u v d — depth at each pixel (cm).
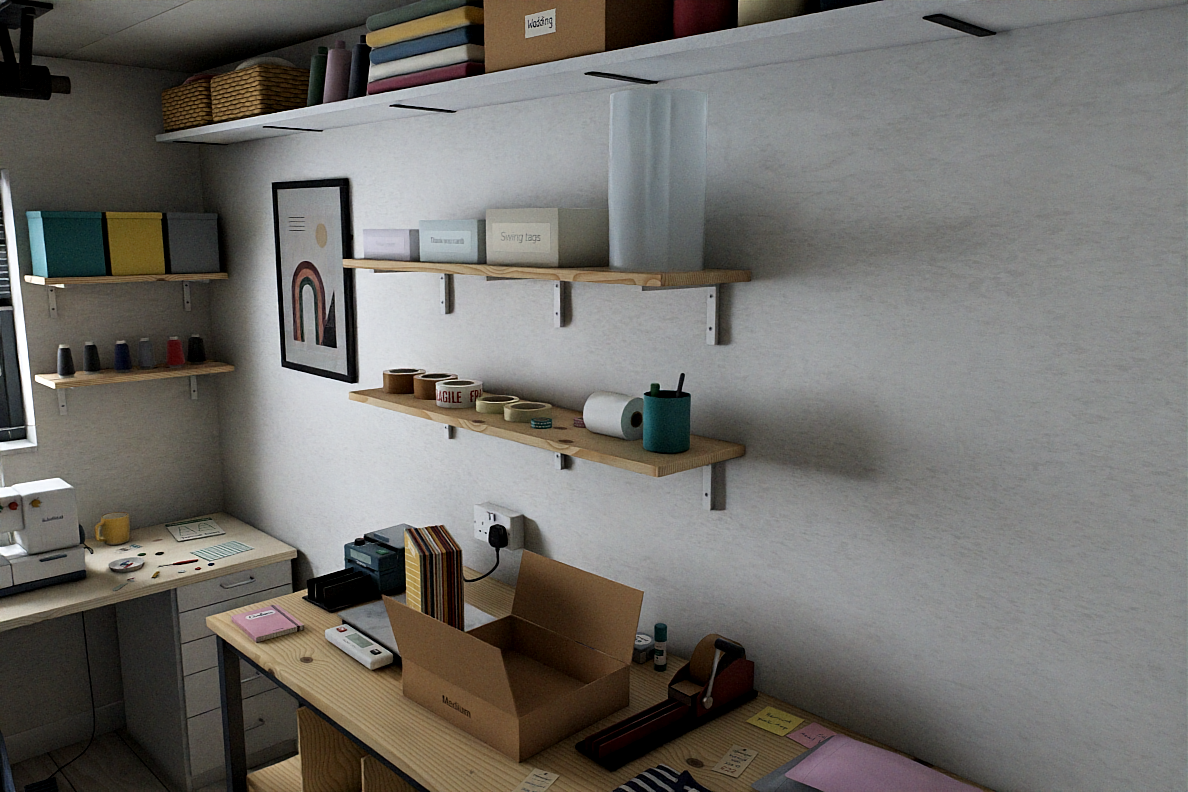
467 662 158.2
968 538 146.6
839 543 163.6
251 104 260.5
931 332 146.8
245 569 301.1
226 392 343.4
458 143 226.9
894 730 160.2
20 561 271.9
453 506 247.3
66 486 281.2
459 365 237.7
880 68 147.6
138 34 263.6
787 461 169.3
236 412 339.2
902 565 155.3
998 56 134.6
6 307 303.0
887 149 148.4
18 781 307.9
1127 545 130.2
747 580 179.3
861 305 154.9
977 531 145.4
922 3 121.2
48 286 306.0
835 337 159.2
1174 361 123.3
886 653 159.5
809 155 158.5
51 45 280.0
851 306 156.3
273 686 314.1
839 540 163.5
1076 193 129.4
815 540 167.1
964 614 148.6
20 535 280.1
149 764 318.0
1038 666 141.1
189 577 288.9
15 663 315.0
